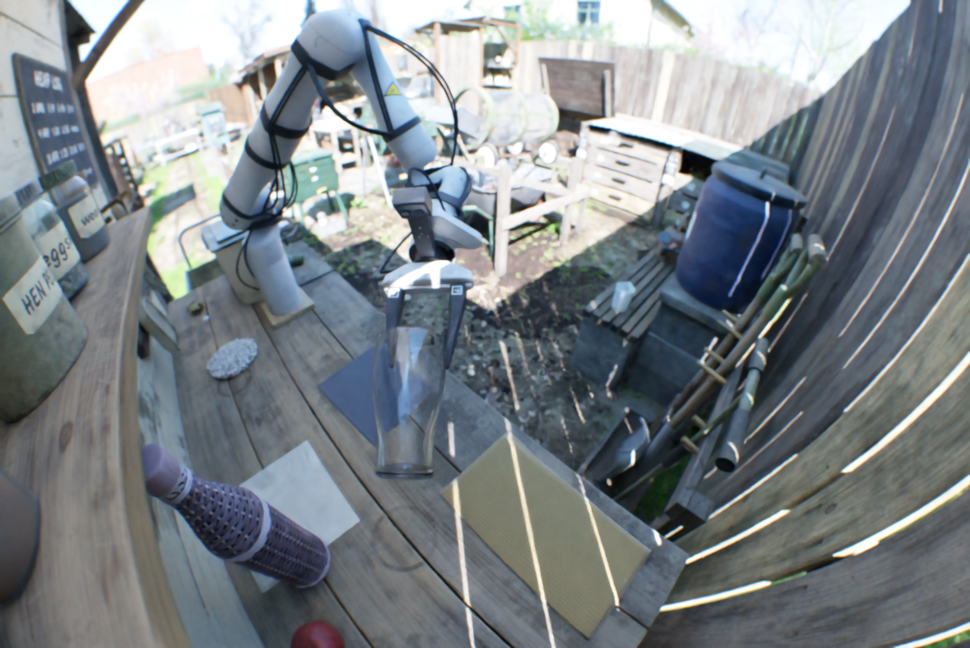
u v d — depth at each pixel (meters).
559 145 3.890
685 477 0.542
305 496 0.447
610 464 1.311
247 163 0.468
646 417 1.468
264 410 0.557
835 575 0.196
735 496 0.594
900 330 0.284
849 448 0.298
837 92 1.351
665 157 2.849
